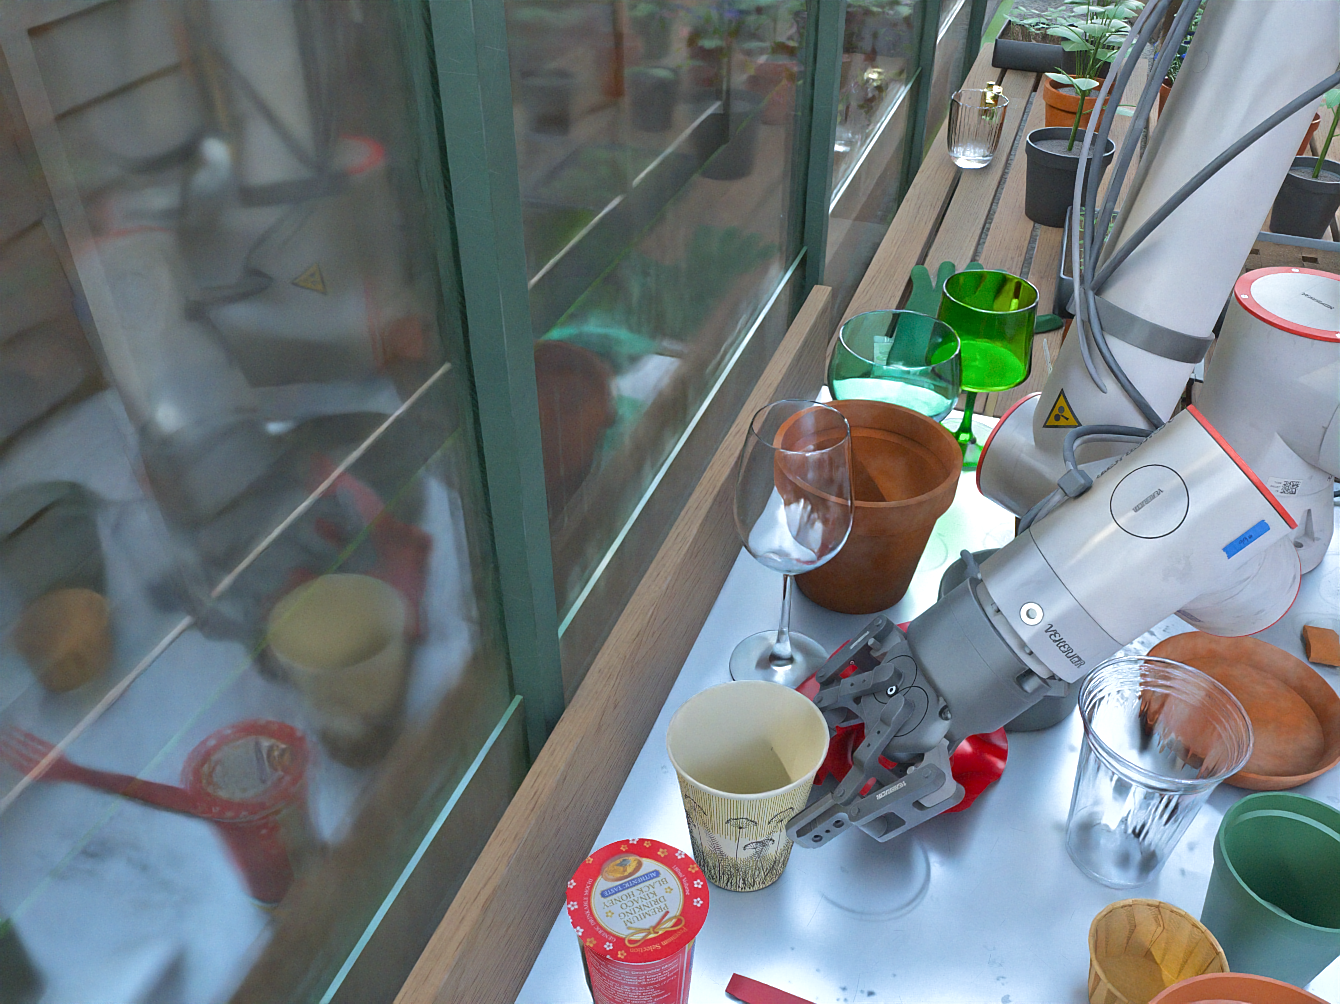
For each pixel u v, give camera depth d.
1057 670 0.580
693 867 0.571
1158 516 0.546
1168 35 0.602
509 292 0.498
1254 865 0.662
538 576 0.601
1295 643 0.850
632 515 0.785
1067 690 0.594
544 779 0.617
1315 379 0.807
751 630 0.866
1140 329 0.641
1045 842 0.712
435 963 0.530
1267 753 0.760
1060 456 0.685
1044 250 1.399
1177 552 0.545
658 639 0.753
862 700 0.658
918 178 1.585
